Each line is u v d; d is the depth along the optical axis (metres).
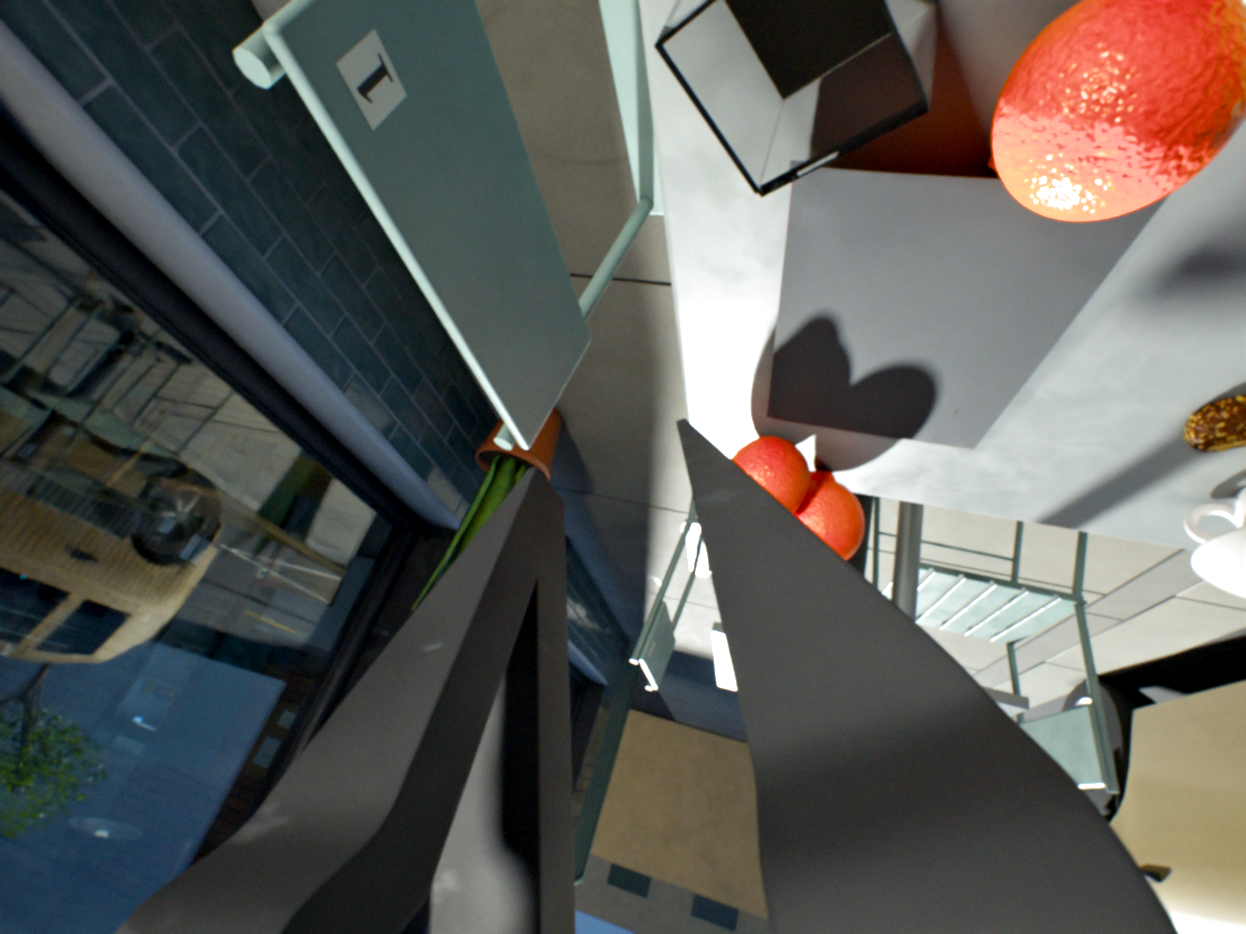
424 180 0.380
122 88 0.965
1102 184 0.218
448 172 0.397
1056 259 0.321
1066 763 1.269
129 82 0.971
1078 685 2.962
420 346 1.795
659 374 1.786
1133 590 2.085
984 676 3.336
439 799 0.065
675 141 0.349
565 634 0.097
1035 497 0.546
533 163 1.272
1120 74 0.199
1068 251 0.315
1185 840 2.080
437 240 0.404
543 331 0.553
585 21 1.002
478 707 0.074
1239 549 0.427
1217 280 0.329
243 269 1.214
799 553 0.063
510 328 0.505
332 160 1.375
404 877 0.058
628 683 5.762
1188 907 2.034
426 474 1.937
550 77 1.101
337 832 0.058
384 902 0.056
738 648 0.057
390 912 0.056
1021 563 2.144
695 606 3.749
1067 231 0.305
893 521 2.144
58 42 0.879
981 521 1.980
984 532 2.034
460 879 0.082
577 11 0.992
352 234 1.470
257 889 0.052
